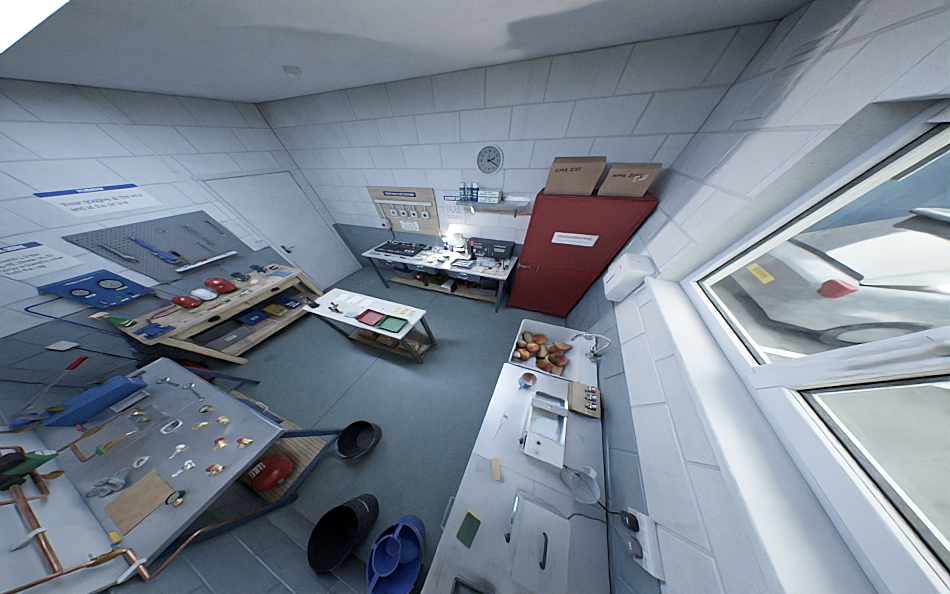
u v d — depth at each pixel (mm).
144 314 1866
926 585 292
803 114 631
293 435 1173
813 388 485
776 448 486
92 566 672
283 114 2012
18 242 1323
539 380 1226
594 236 1604
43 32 762
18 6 534
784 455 475
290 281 2427
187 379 1331
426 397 1917
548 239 1771
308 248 2967
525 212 2004
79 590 630
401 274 3294
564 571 595
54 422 1059
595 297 1863
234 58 1038
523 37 947
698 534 496
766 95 787
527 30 888
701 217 902
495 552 718
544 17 799
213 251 2105
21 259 1345
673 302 920
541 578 587
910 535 324
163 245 1817
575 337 1215
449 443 1617
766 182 666
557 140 1465
